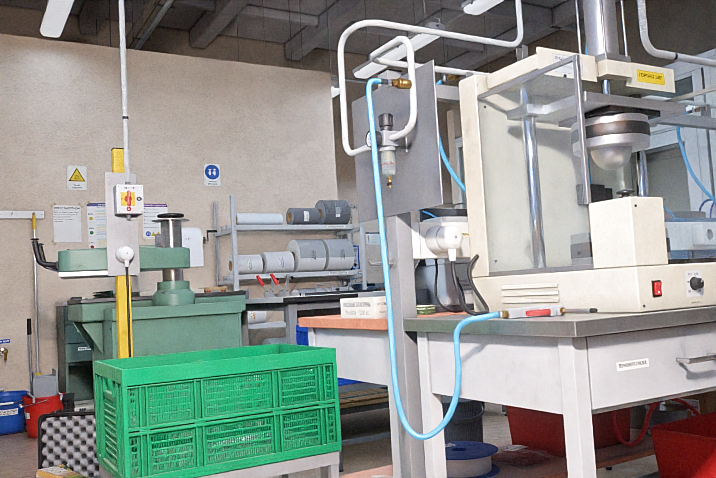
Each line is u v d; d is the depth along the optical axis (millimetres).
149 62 6010
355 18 10094
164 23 9878
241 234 6287
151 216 5902
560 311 1557
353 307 2125
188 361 2211
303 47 10443
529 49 11593
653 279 1523
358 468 3427
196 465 1817
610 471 3120
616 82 1967
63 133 5614
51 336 5439
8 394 5161
